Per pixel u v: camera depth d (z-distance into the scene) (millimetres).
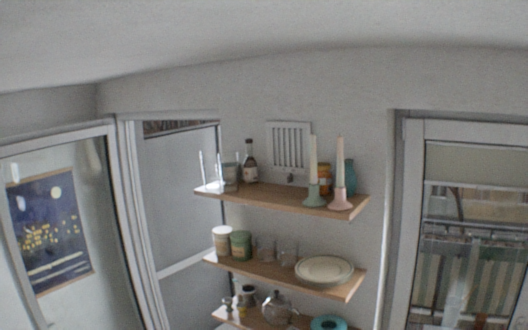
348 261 1173
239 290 1409
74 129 1623
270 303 1252
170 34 637
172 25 551
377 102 1054
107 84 1784
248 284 1458
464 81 901
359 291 1209
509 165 965
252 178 1277
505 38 641
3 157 1198
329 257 1218
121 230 1917
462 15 481
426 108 978
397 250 1232
